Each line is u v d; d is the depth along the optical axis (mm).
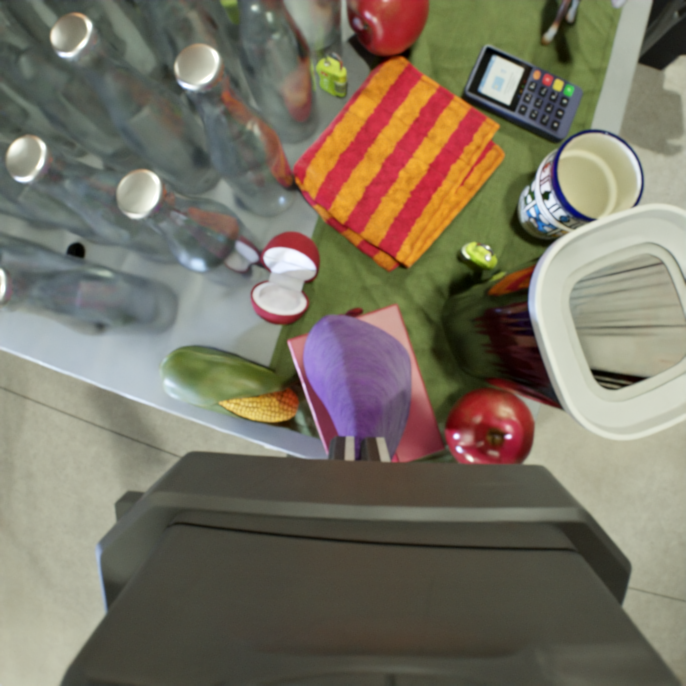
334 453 144
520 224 452
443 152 434
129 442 1211
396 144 434
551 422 1213
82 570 1220
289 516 83
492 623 57
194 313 454
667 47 1092
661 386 210
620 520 1221
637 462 1217
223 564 68
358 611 59
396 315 358
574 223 356
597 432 200
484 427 392
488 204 451
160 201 227
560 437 1214
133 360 455
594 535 84
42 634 1226
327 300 453
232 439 1211
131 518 84
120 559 85
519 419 379
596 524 85
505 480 97
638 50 448
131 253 452
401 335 359
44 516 1216
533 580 66
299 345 359
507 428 385
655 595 1228
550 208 363
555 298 208
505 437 390
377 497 88
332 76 412
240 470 97
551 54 447
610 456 1216
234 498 84
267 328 455
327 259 452
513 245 452
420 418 360
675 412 204
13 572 1220
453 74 447
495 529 81
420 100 432
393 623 57
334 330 312
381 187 435
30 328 454
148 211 225
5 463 1211
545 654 51
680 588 1228
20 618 1224
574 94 433
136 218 228
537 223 410
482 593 63
